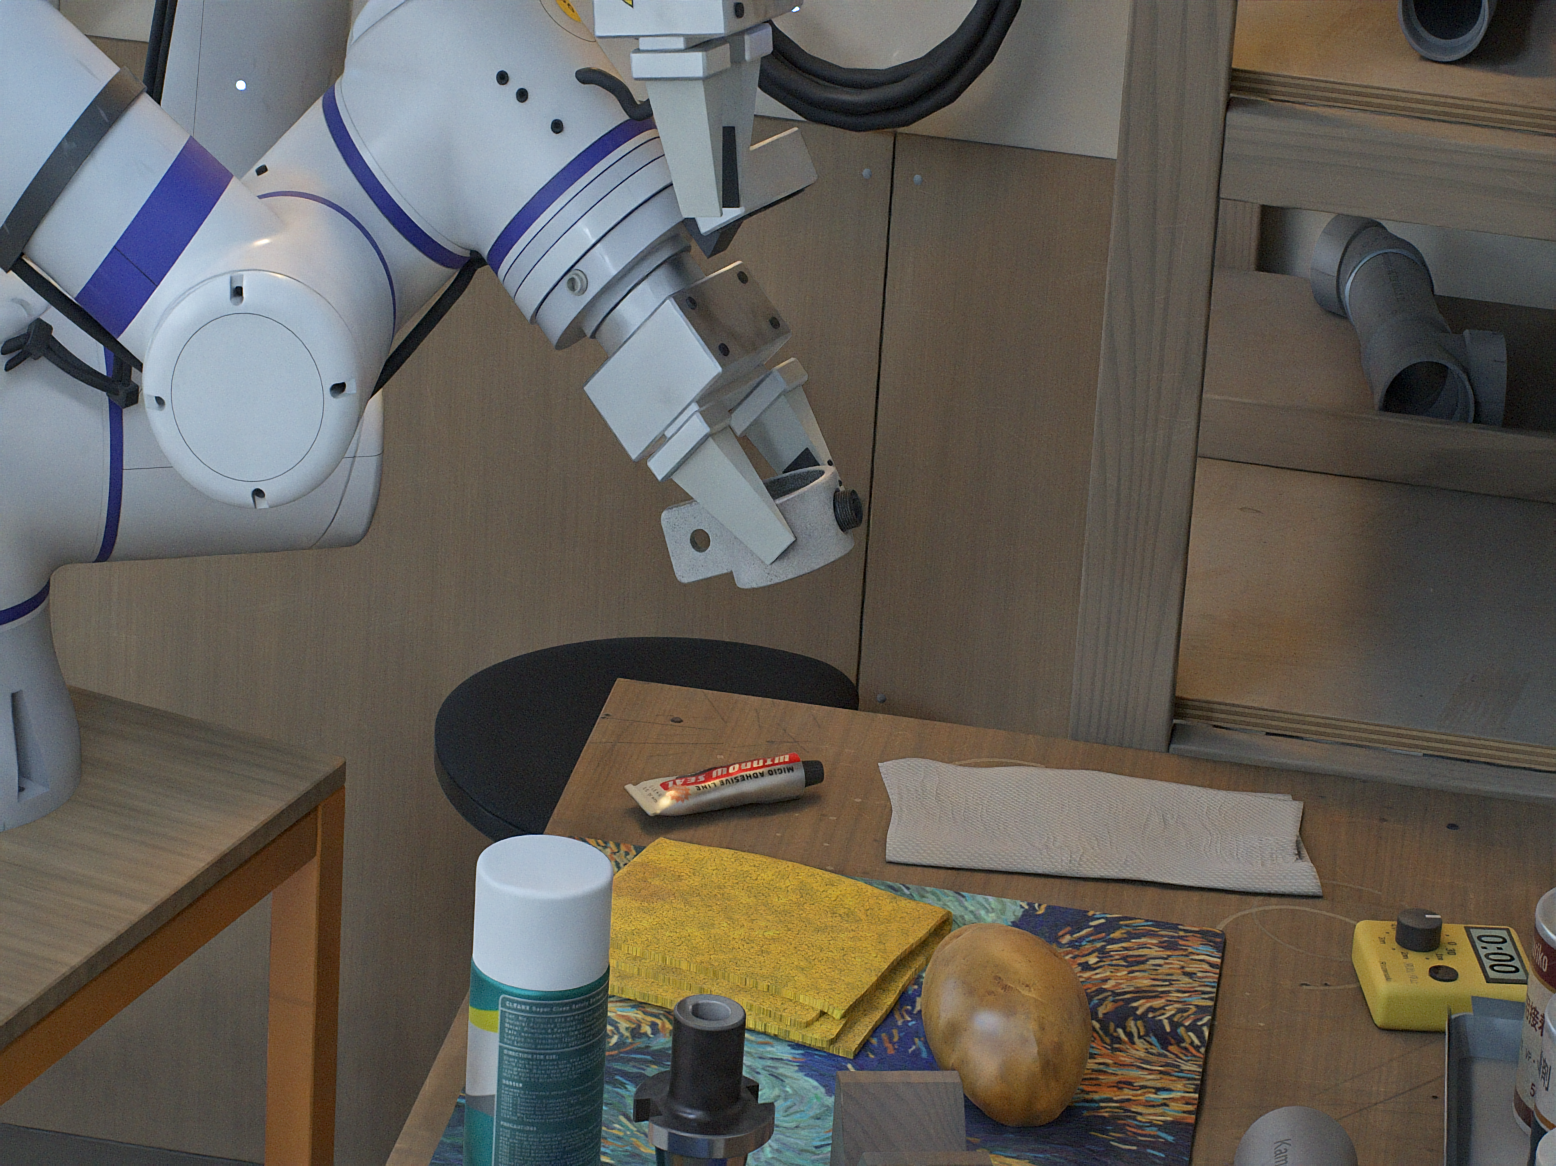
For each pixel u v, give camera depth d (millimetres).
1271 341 3418
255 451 2113
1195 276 2684
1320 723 2791
